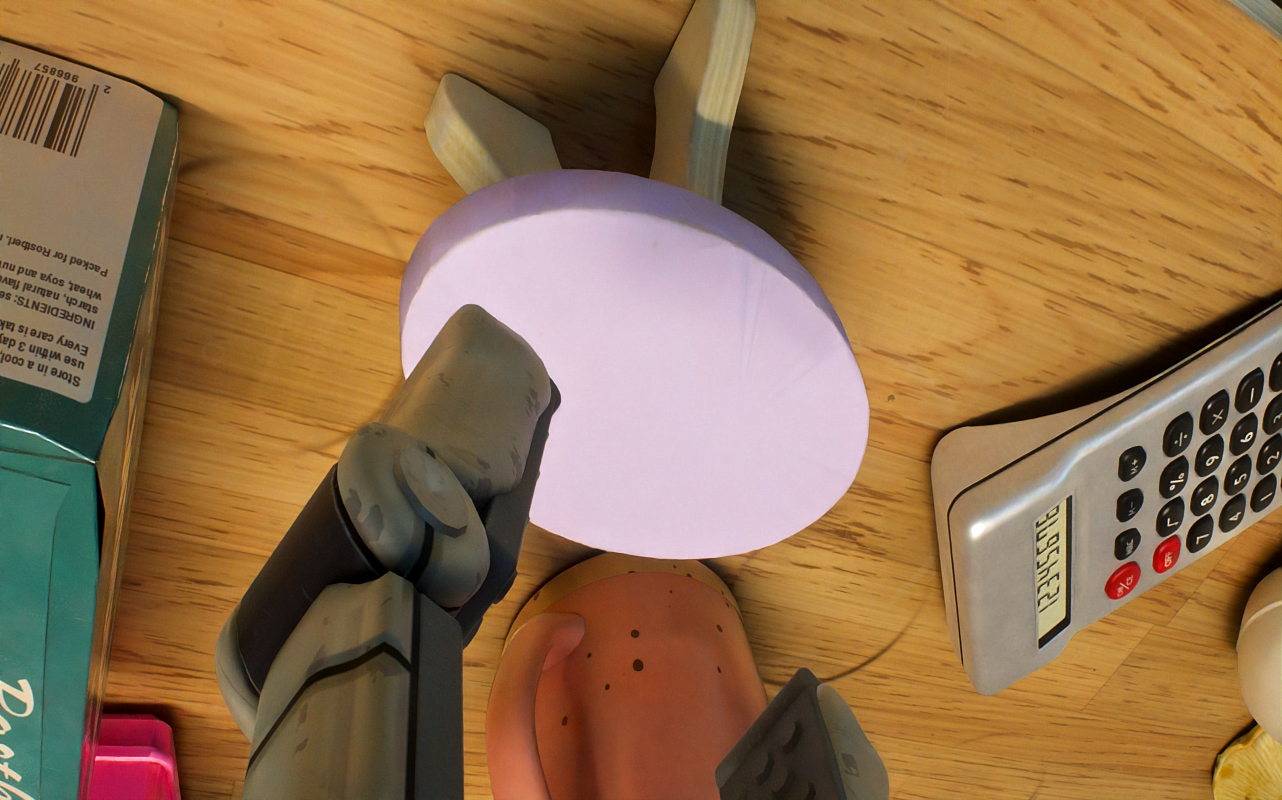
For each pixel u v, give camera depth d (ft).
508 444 0.289
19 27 0.632
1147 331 0.949
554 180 0.562
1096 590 1.042
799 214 0.812
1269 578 1.171
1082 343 0.943
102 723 0.972
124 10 0.641
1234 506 1.035
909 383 0.934
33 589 0.538
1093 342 0.945
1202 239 0.898
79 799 0.656
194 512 0.877
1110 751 1.372
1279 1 1.733
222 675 0.233
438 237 0.561
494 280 0.563
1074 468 0.922
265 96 0.688
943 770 1.324
